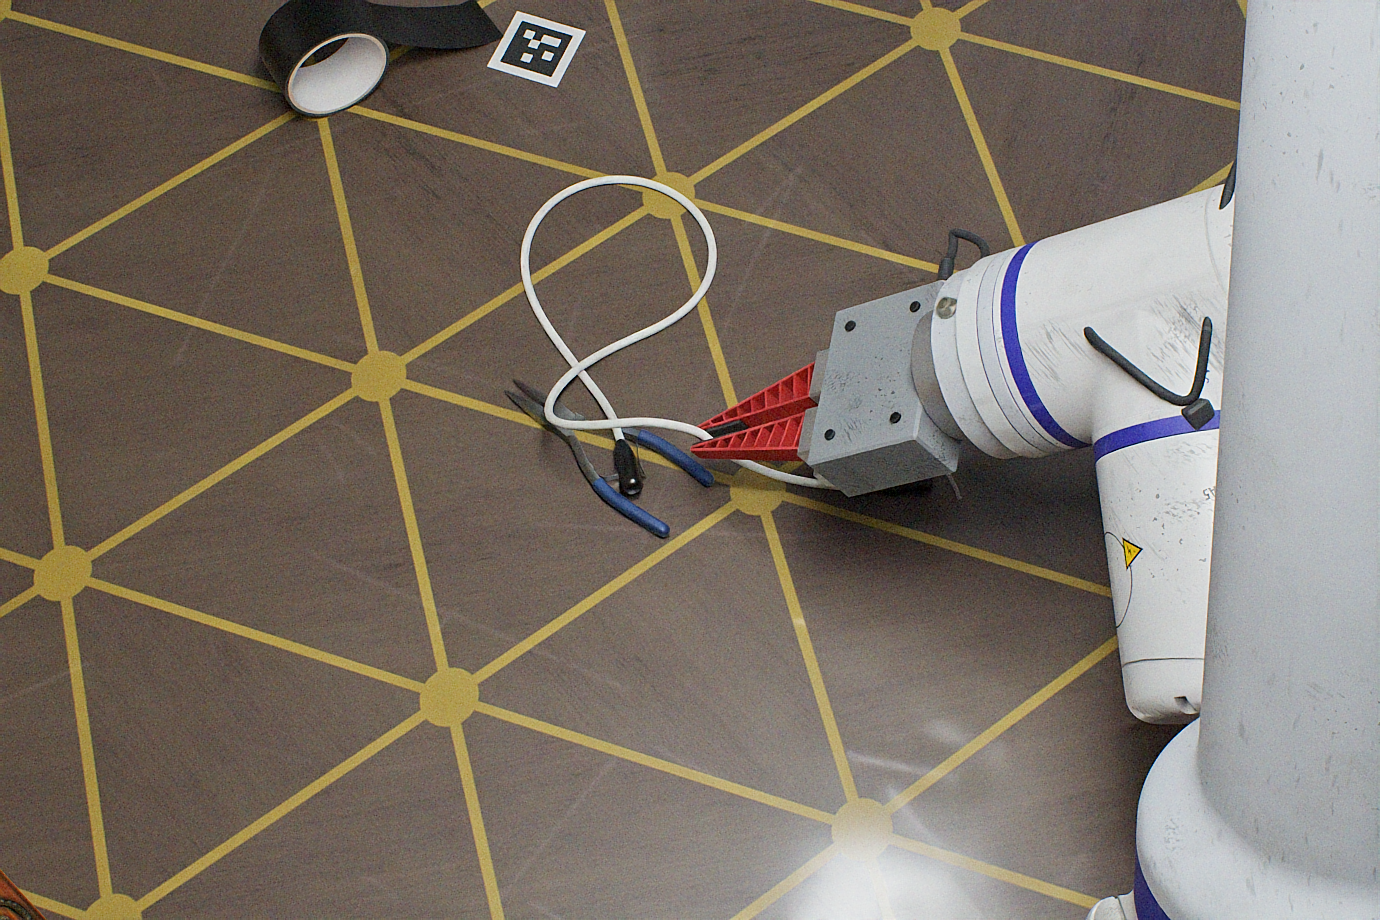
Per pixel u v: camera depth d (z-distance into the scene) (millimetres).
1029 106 1422
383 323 1355
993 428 1107
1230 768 798
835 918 1176
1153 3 1459
